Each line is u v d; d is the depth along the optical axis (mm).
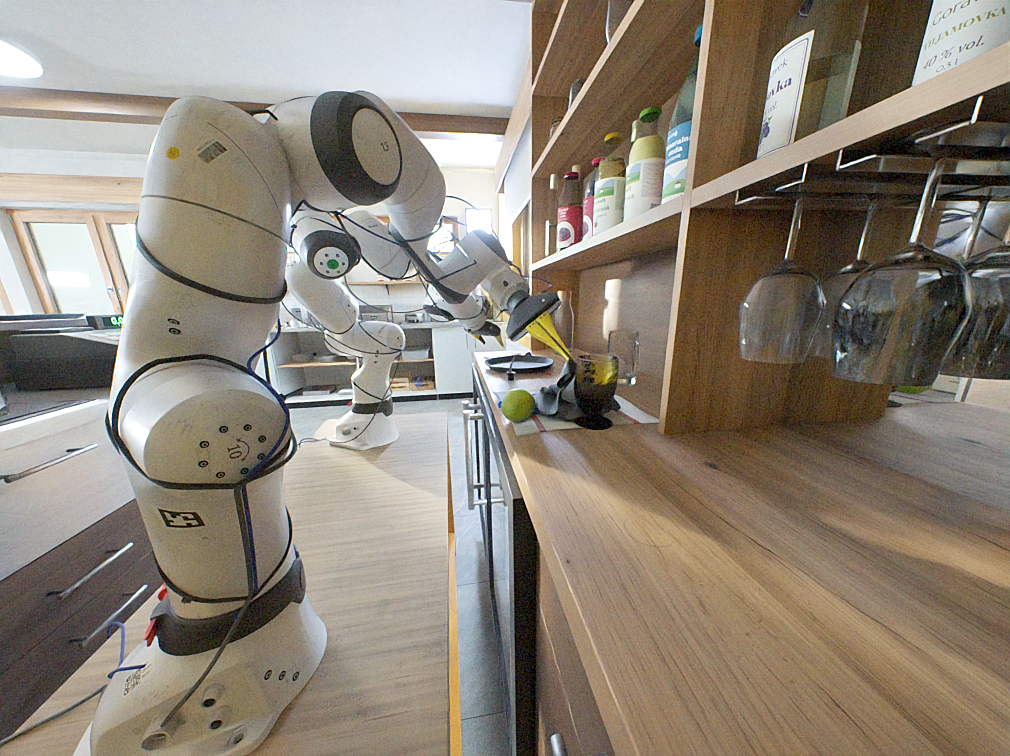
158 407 243
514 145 2258
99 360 1006
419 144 478
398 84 2339
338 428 1058
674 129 607
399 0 1694
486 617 1215
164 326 304
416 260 628
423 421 1245
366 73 2223
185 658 329
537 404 730
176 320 299
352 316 884
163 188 273
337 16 1782
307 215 709
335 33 1893
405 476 855
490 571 1127
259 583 349
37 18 1781
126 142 3111
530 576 533
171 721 318
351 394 3800
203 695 330
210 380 270
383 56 2073
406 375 4157
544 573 460
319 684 394
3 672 685
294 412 3557
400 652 427
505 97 2511
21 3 1695
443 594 509
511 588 562
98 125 2817
